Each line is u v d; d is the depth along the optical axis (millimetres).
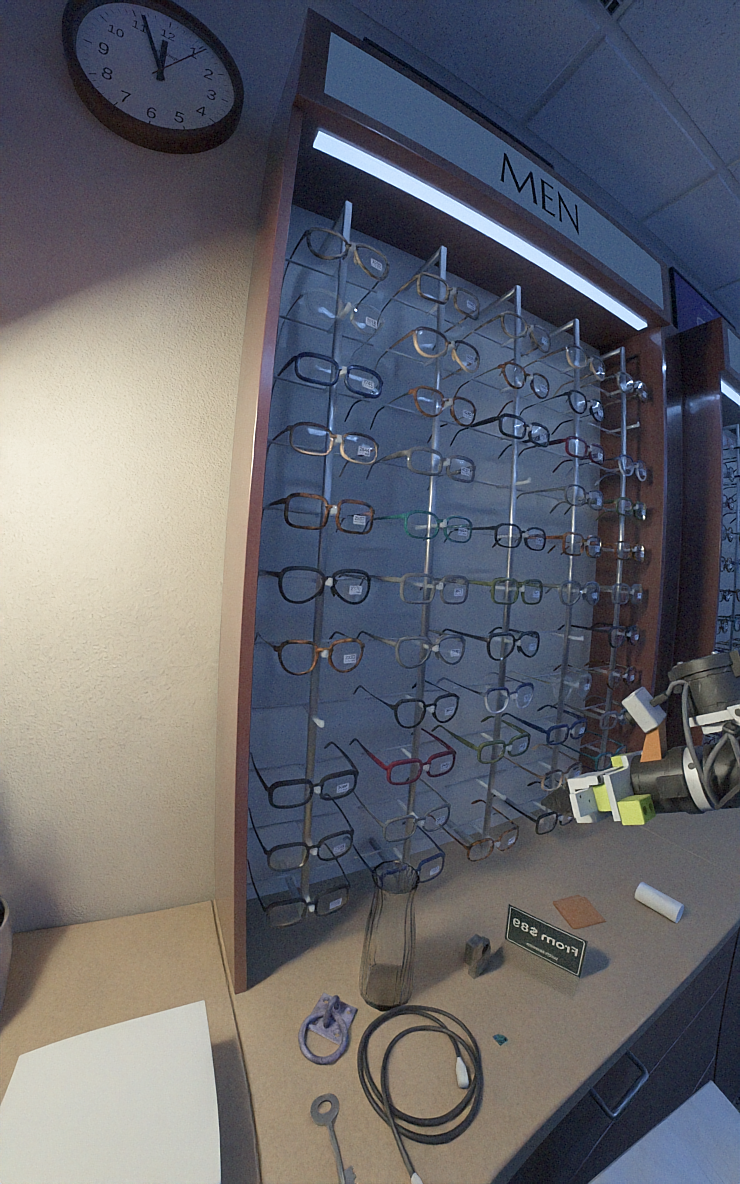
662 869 752
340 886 578
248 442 526
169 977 494
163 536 638
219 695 640
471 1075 392
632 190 1134
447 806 667
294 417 699
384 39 804
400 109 557
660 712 363
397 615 798
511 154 667
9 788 535
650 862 777
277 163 551
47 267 547
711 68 777
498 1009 476
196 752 663
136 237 602
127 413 609
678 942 565
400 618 802
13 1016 406
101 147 567
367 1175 310
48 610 565
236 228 674
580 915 642
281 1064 397
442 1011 471
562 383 1017
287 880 645
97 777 593
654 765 345
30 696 553
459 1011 475
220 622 680
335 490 736
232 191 668
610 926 615
